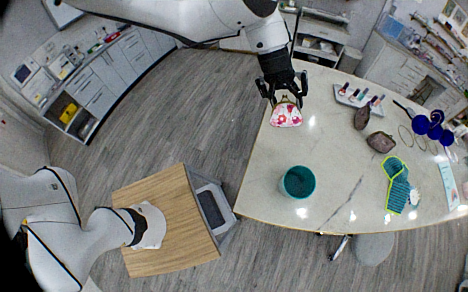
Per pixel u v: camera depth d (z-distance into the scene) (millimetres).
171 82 1781
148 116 1403
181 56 2261
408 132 434
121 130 1261
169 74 1910
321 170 363
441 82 961
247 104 1524
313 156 390
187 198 378
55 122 568
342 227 258
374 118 482
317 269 584
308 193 257
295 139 426
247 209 302
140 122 1346
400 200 261
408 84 1404
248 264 641
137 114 1419
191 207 362
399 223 222
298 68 666
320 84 595
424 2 619
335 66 2075
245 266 630
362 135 432
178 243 282
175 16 144
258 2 130
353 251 410
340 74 662
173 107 1490
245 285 530
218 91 1647
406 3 820
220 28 167
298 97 306
